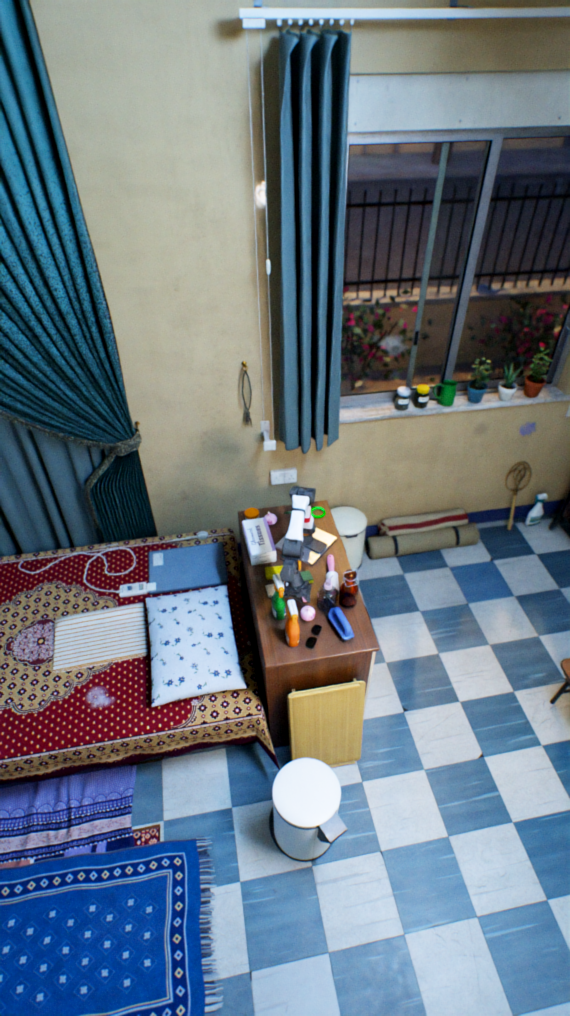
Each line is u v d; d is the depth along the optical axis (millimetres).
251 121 2067
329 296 2470
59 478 2878
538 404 3260
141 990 2048
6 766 2293
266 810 2507
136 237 2260
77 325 2266
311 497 2247
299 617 2358
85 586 2903
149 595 2862
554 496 3847
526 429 3376
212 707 2417
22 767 2315
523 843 2413
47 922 2193
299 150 1983
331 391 2709
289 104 1922
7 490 2887
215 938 2165
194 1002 2027
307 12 1777
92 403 2546
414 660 3077
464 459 3449
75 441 2666
